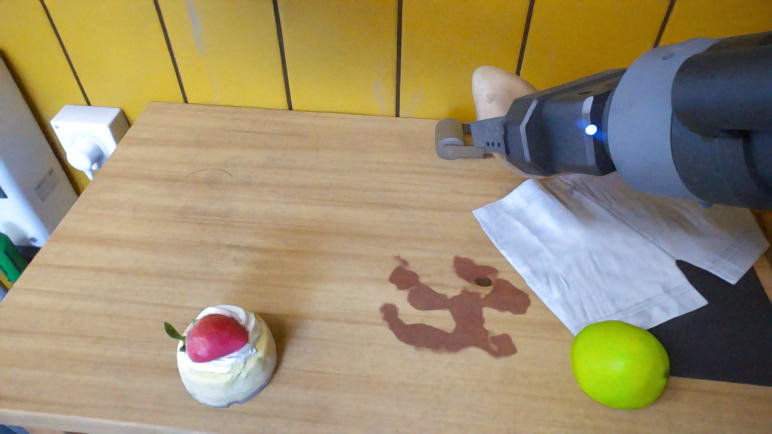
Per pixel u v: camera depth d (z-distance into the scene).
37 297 0.525
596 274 0.535
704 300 0.513
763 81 0.214
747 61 0.222
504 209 0.603
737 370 0.465
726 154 0.258
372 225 0.590
